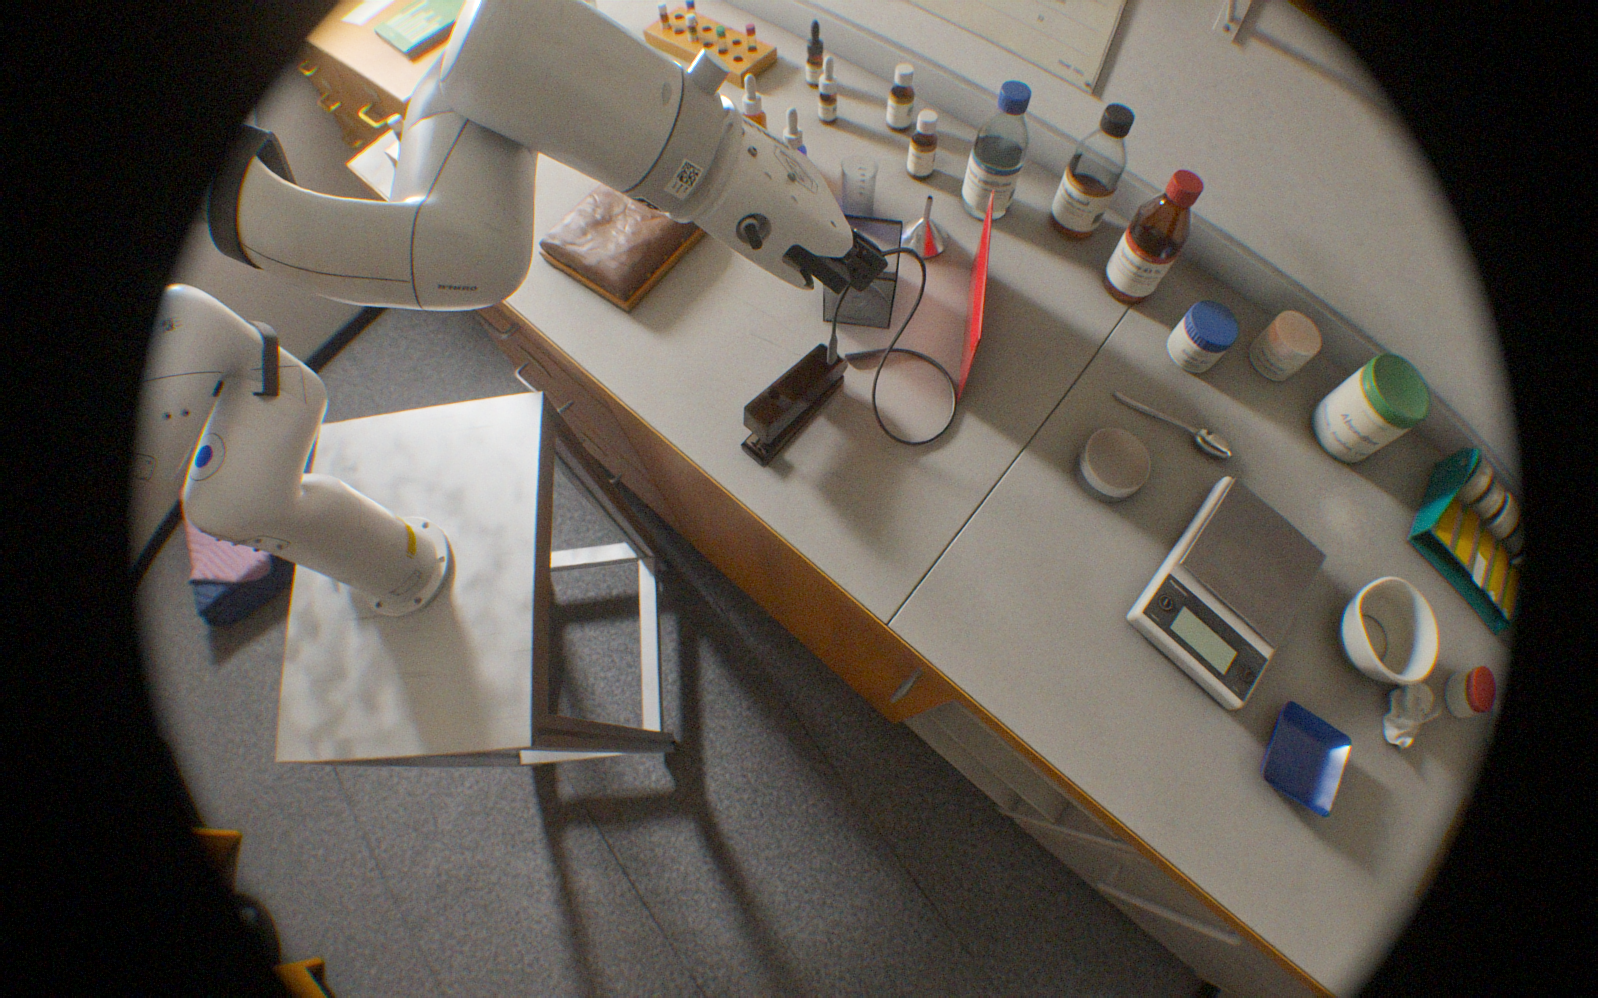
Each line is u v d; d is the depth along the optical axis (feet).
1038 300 2.275
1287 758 1.719
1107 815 1.685
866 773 4.460
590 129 0.918
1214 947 2.783
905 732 4.560
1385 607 1.805
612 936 4.062
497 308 2.951
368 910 4.042
